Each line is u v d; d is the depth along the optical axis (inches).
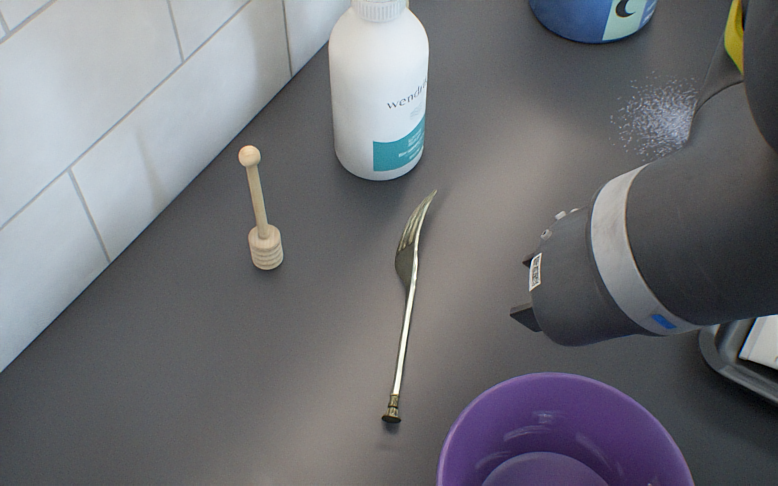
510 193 26.82
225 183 26.83
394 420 22.71
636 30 30.06
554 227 19.18
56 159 21.51
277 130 27.96
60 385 23.34
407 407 23.13
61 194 22.22
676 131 28.18
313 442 22.60
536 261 18.92
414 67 23.83
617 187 17.18
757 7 12.87
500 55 29.82
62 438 22.60
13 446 22.49
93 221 23.73
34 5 18.96
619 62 29.71
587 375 23.70
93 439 22.59
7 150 20.11
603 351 24.09
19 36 18.99
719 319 16.45
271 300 24.73
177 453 22.41
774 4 12.25
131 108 22.95
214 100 25.89
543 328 18.69
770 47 12.35
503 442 21.78
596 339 18.20
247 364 23.70
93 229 23.89
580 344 18.57
